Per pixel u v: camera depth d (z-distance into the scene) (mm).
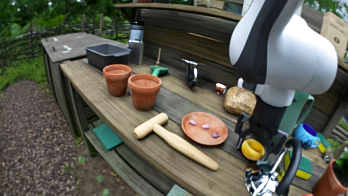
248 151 319
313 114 475
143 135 345
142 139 357
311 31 136
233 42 171
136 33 792
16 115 1114
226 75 709
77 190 776
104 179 943
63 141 1125
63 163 928
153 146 343
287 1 79
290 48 124
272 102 242
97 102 453
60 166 890
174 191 671
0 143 685
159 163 304
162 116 406
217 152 355
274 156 352
